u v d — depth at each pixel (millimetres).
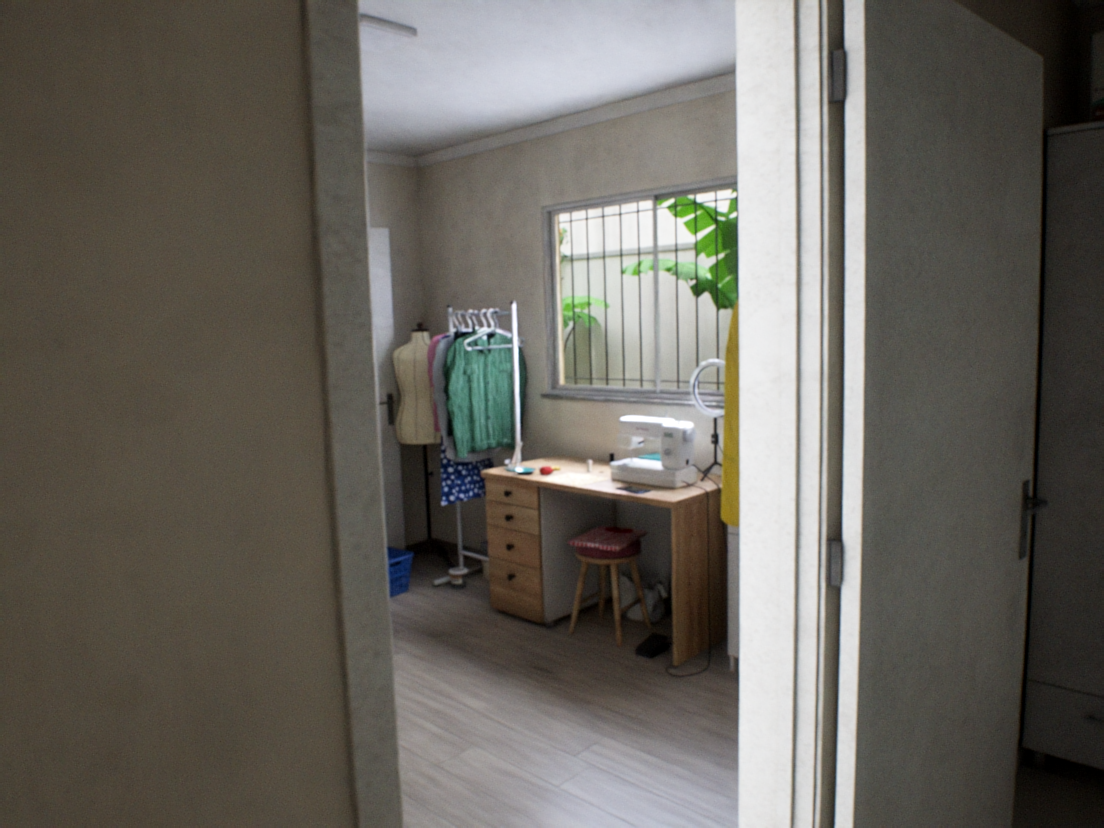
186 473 632
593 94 3879
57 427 563
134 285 595
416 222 5278
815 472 1424
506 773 2741
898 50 1373
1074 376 2403
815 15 1333
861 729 1445
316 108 680
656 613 4069
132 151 588
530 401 4761
